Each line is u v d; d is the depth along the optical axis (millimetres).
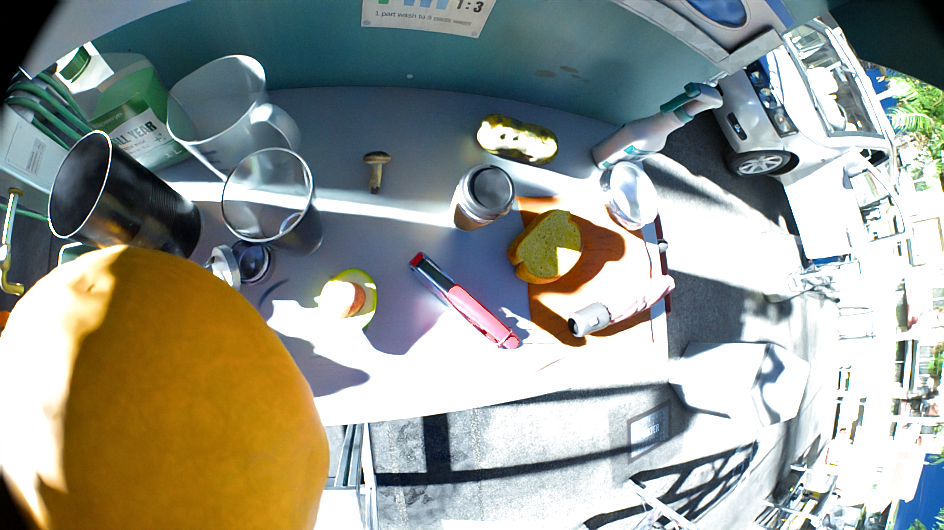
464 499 1294
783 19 154
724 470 2067
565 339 469
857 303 3702
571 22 299
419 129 419
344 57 321
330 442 1126
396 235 397
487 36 325
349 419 355
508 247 451
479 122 453
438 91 434
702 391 1565
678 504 1817
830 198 1848
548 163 490
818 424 3483
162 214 210
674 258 1909
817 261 2643
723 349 1595
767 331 2447
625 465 1639
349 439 665
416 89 422
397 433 1228
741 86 1601
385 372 378
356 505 435
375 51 324
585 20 293
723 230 2213
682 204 2011
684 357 1822
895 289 3536
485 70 395
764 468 2436
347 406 356
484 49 350
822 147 1534
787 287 2469
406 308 394
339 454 1132
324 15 241
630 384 1682
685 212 2014
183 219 253
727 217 2268
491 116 419
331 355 356
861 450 3345
